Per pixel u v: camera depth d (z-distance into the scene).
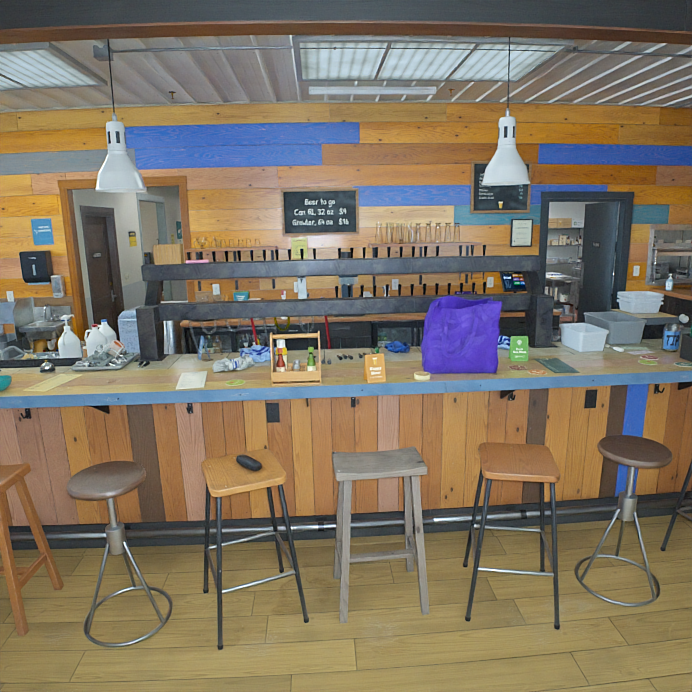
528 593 2.568
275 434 2.917
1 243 5.448
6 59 3.544
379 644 2.274
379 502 3.054
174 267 3.277
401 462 2.408
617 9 2.284
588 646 2.214
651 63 4.086
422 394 2.919
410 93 4.793
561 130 5.557
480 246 5.786
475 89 4.970
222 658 2.206
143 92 4.783
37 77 4.018
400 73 4.292
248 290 5.734
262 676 2.112
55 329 5.314
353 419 2.925
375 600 2.554
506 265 3.409
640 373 2.683
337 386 2.593
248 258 5.657
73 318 5.678
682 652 2.147
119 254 6.838
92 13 2.156
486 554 2.894
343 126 5.412
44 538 2.543
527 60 3.949
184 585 2.681
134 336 5.667
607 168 5.678
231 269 3.303
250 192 5.502
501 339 3.340
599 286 6.384
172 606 2.510
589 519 3.170
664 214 5.835
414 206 5.644
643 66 4.173
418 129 5.466
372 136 5.454
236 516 3.016
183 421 2.865
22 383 2.718
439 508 3.087
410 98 5.321
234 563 2.861
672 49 3.729
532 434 3.018
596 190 5.725
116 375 2.842
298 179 5.504
